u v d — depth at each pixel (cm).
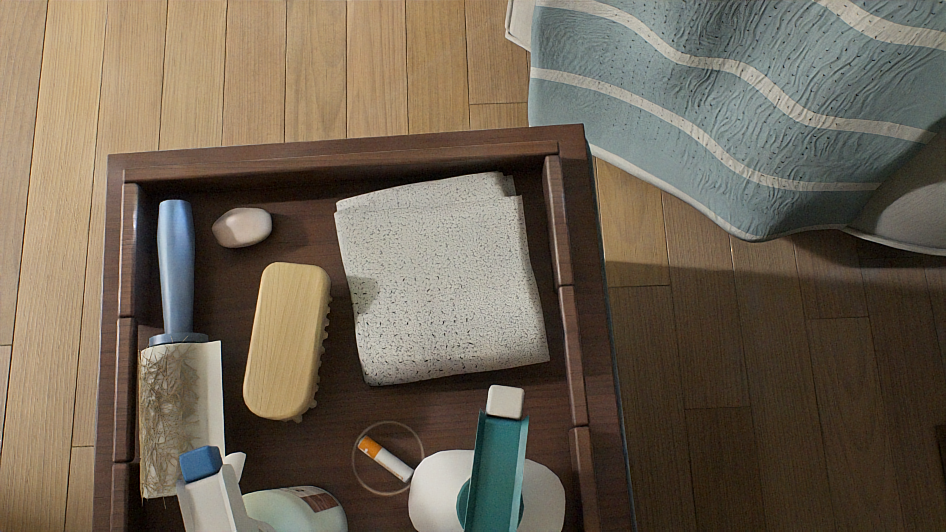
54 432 95.5
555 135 63.1
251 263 60.1
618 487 56.5
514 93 107.5
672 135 90.4
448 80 107.9
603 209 103.6
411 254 58.2
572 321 55.9
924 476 95.8
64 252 101.1
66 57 107.9
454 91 107.5
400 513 55.8
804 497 94.9
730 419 97.1
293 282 55.7
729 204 91.4
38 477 94.2
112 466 56.3
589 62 87.9
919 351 99.6
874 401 97.9
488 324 55.4
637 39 79.8
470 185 60.2
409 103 106.9
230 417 57.3
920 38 56.9
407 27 109.8
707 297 100.9
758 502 94.7
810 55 65.4
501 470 34.5
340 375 58.1
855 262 102.3
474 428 57.3
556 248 57.3
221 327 58.9
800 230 93.1
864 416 97.4
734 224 93.6
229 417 57.3
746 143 79.8
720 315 100.3
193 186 59.9
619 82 88.6
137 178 58.1
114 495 52.6
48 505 93.5
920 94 62.5
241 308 59.3
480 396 57.9
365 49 108.8
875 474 95.7
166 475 51.5
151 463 52.0
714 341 99.5
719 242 102.7
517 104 107.1
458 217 58.9
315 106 106.6
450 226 58.7
